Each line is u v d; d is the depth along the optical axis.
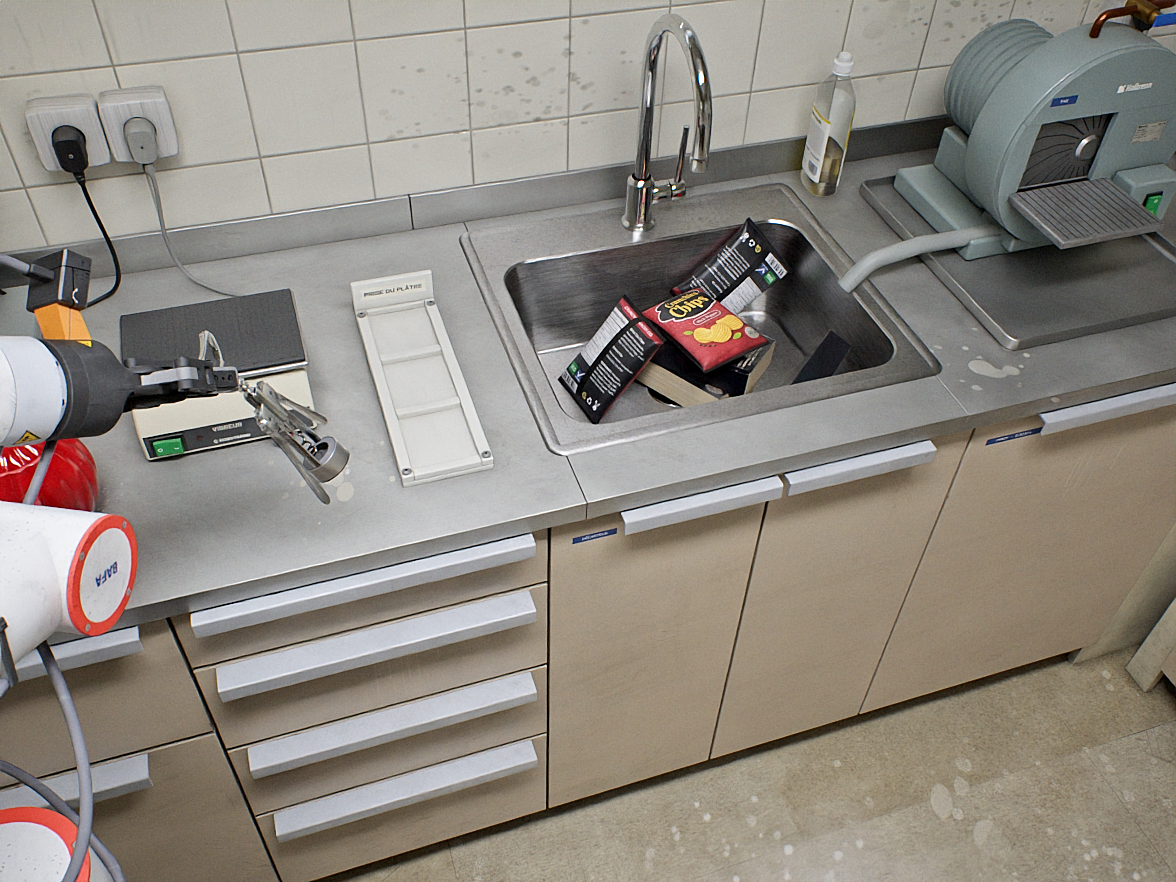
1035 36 1.533
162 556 1.150
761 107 1.669
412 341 1.410
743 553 1.443
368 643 1.276
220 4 1.307
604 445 1.290
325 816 1.513
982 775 1.974
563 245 1.590
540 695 1.528
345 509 1.206
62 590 0.652
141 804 1.389
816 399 1.362
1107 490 1.653
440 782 1.555
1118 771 1.990
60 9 1.254
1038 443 1.493
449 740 1.532
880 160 1.803
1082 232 1.410
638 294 1.666
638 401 1.602
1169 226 1.683
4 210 1.396
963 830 1.897
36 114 1.288
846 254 1.594
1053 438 1.496
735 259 1.638
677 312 1.540
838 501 1.430
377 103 1.459
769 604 1.560
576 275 1.604
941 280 1.555
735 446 1.299
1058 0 1.714
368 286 1.414
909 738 2.023
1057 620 1.933
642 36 1.519
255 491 1.221
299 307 1.466
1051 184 1.495
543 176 1.620
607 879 1.813
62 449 1.104
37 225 1.424
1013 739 2.030
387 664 1.352
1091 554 1.791
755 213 1.669
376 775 1.533
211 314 1.293
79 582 0.659
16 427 0.725
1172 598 2.086
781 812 1.909
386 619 1.287
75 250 1.458
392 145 1.510
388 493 1.226
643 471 1.264
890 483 1.441
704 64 1.297
